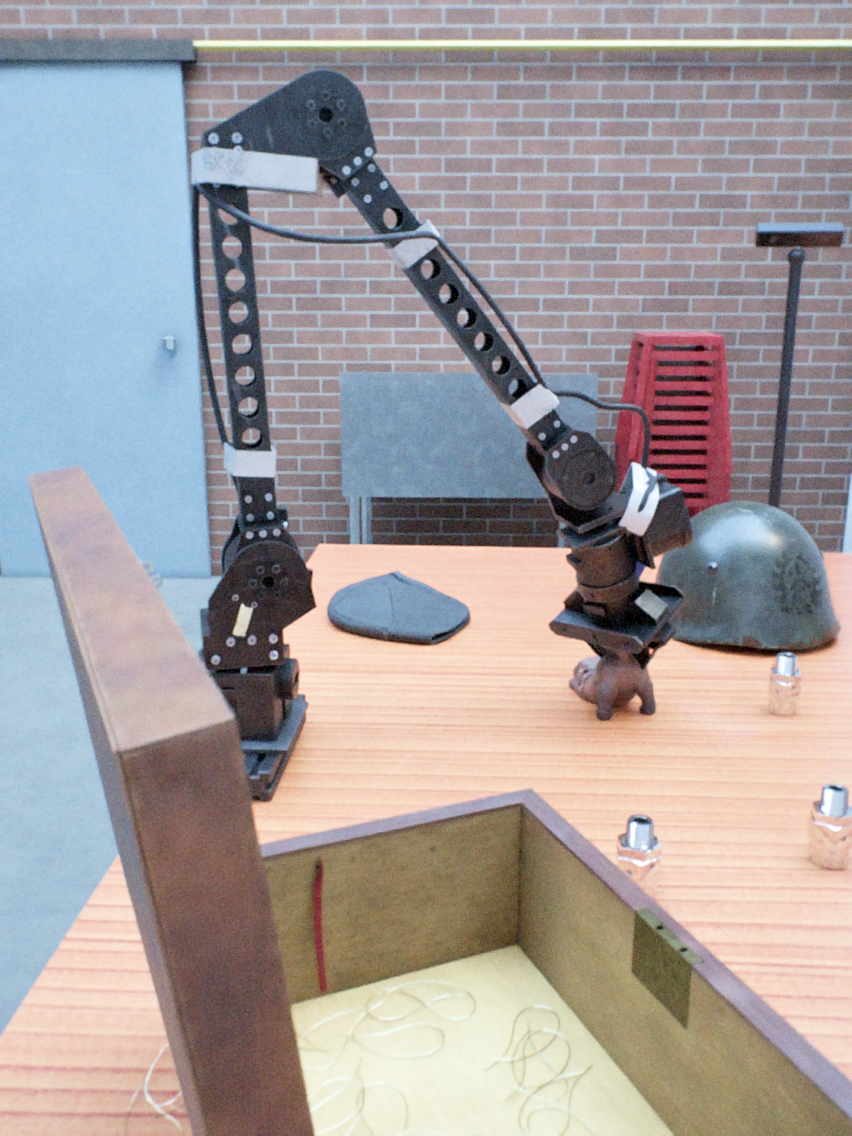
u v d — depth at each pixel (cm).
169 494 447.6
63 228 419.1
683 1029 55.0
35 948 208.5
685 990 54.4
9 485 447.9
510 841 70.5
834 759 102.5
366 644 133.4
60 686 339.0
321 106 85.2
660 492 103.7
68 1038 65.1
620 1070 61.5
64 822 255.9
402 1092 59.8
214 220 87.7
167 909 24.8
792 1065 47.2
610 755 103.2
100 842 247.1
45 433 441.5
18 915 219.1
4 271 424.0
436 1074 61.2
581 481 100.3
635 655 109.7
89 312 427.8
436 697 117.0
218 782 24.5
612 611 106.5
